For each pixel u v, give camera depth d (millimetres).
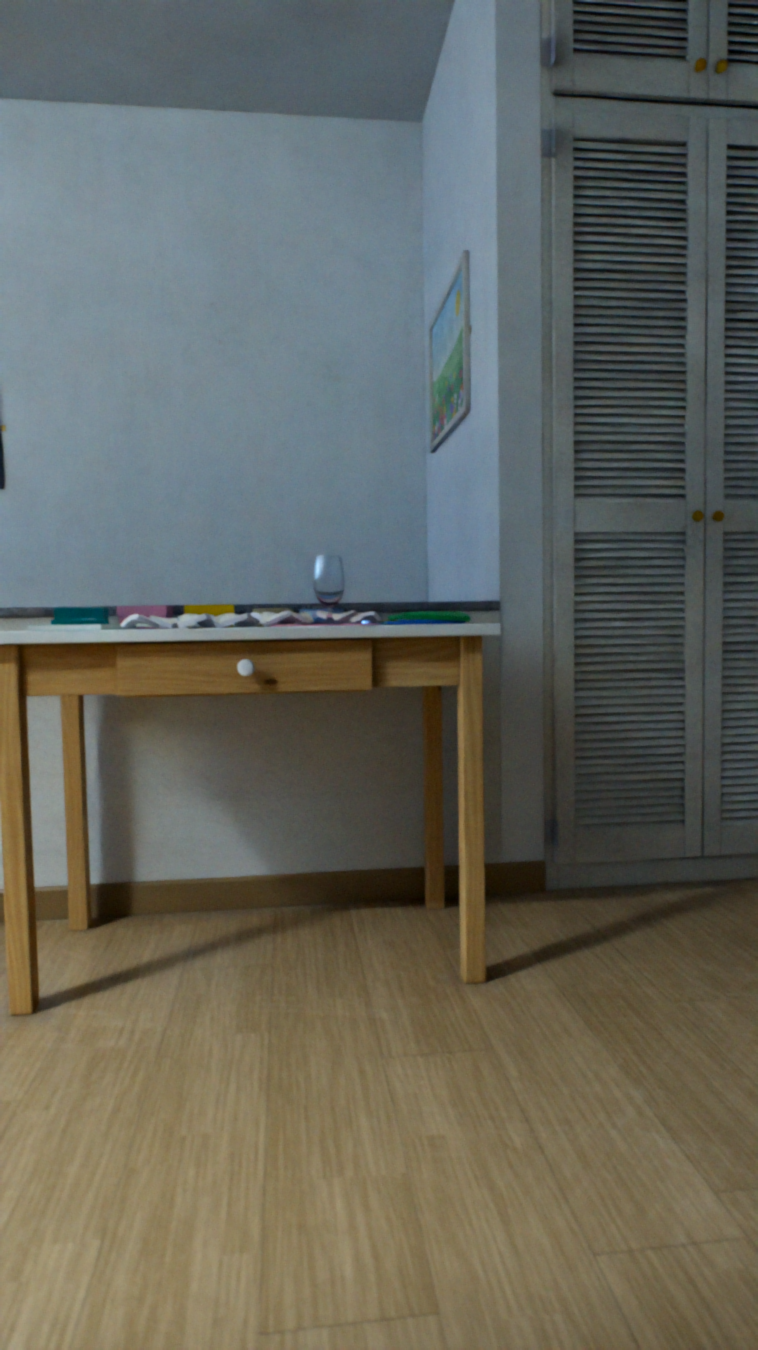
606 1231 986
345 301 3162
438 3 2554
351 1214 1022
